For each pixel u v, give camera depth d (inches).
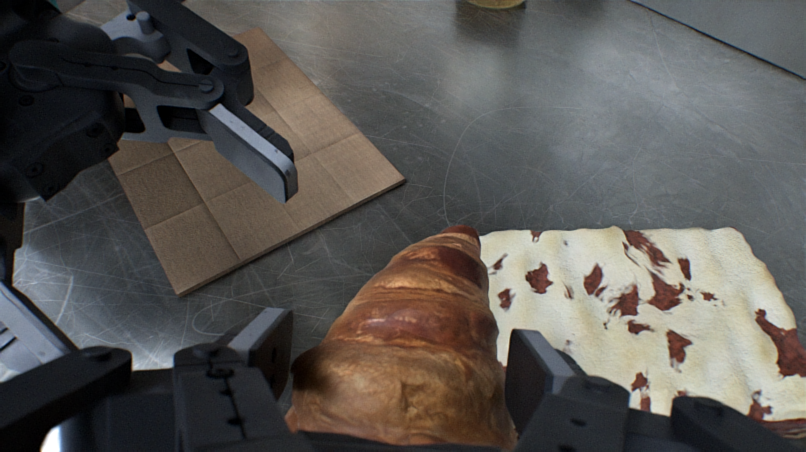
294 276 12.92
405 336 5.66
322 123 16.15
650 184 14.89
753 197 14.61
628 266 11.38
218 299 12.51
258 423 2.64
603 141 15.98
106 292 12.61
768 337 10.29
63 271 12.98
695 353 10.01
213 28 7.96
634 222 14.03
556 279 11.08
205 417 2.65
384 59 18.53
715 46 19.15
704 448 3.45
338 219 14.04
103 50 7.61
